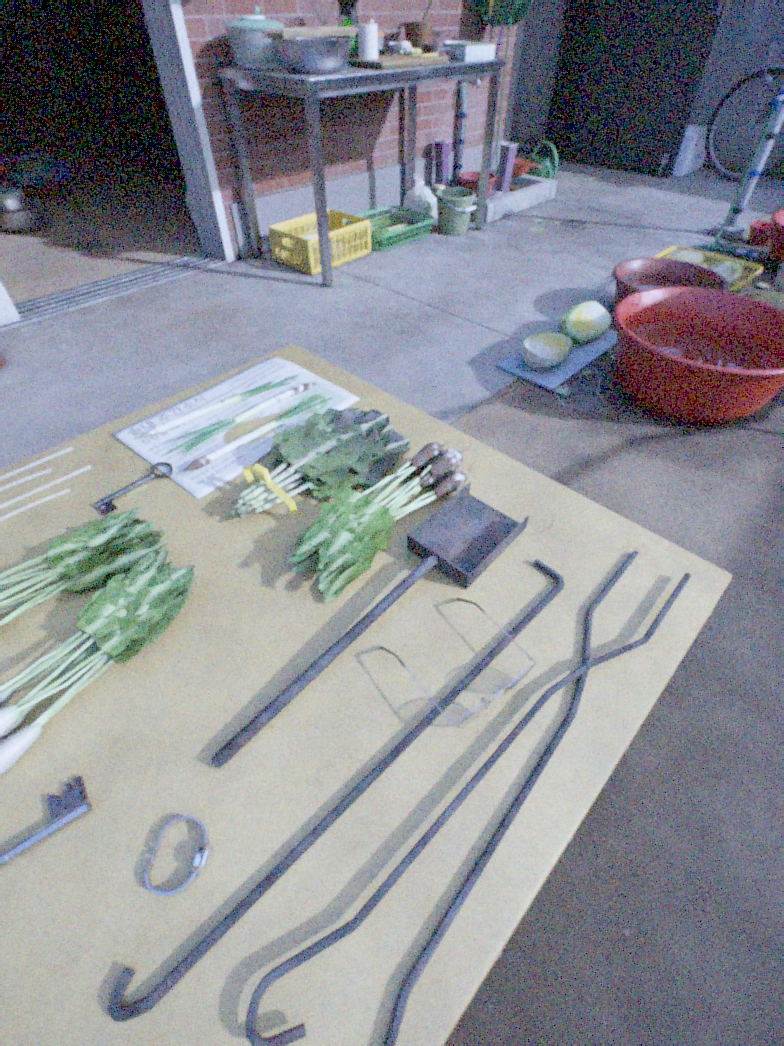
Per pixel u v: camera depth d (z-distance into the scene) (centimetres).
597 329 205.5
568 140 433.5
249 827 50.1
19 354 202.0
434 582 71.2
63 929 44.6
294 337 212.5
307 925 44.9
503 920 45.1
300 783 53.0
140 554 70.9
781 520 139.1
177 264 269.2
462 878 47.3
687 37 352.3
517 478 86.7
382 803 51.7
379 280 255.5
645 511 141.1
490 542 75.5
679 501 144.0
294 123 261.5
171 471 86.3
